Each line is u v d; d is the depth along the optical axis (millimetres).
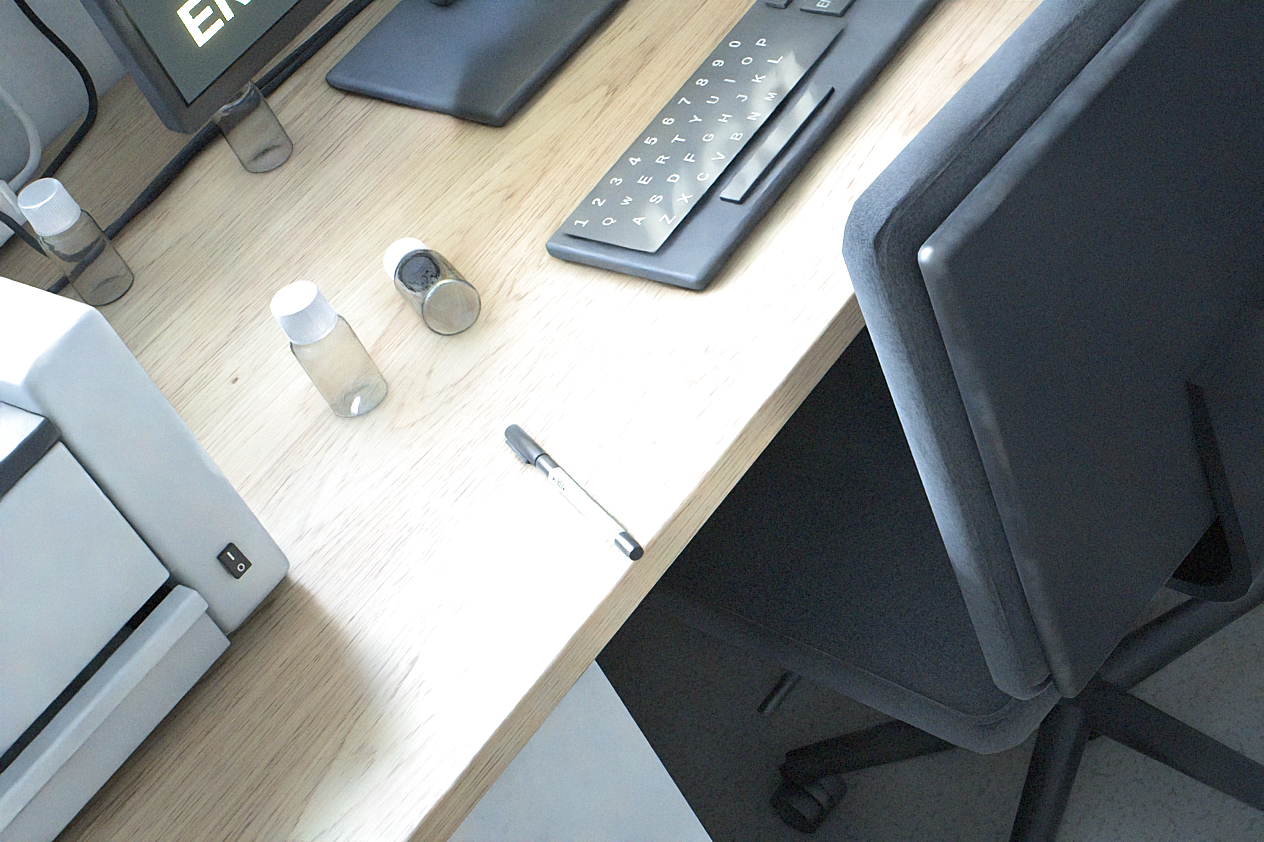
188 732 1346
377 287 1561
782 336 1440
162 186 1682
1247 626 2190
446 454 1443
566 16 1682
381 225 1602
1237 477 1581
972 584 1468
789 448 1778
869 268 1254
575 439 1425
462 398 1472
